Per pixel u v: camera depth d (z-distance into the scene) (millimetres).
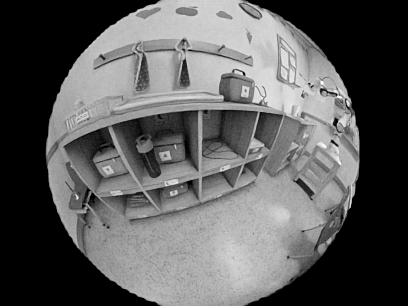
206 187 818
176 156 538
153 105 266
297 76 767
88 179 281
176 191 688
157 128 620
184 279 269
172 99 278
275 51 499
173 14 170
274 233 492
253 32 355
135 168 386
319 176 627
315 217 443
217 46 414
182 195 742
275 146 928
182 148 521
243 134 571
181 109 286
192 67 482
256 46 457
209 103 310
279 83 761
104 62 215
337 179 637
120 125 289
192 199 715
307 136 1003
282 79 717
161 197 709
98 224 415
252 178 896
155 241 478
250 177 909
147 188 434
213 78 569
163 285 196
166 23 220
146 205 630
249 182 896
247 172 970
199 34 340
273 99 867
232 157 622
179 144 501
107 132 469
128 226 521
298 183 880
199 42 371
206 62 485
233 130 660
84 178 252
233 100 440
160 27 231
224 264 367
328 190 623
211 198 756
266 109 417
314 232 318
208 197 734
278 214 624
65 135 244
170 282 231
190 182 861
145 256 362
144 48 292
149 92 481
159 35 274
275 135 634
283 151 836
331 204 425
